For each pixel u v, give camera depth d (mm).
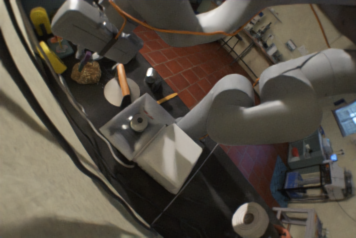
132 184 343
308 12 1497
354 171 1137
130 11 176
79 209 76
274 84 169
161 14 141
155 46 1863
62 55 371
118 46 259
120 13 171
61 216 51
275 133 161
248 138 193
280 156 2234
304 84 138
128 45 266
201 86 1927
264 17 2087
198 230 353
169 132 311
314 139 2054
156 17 145
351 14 87
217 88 272
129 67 510
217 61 2540
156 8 131
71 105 345
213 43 2898
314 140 2061
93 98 390
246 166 1672
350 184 921
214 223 391
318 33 1571
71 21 152
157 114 377
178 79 1765
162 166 269
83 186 121
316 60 140
